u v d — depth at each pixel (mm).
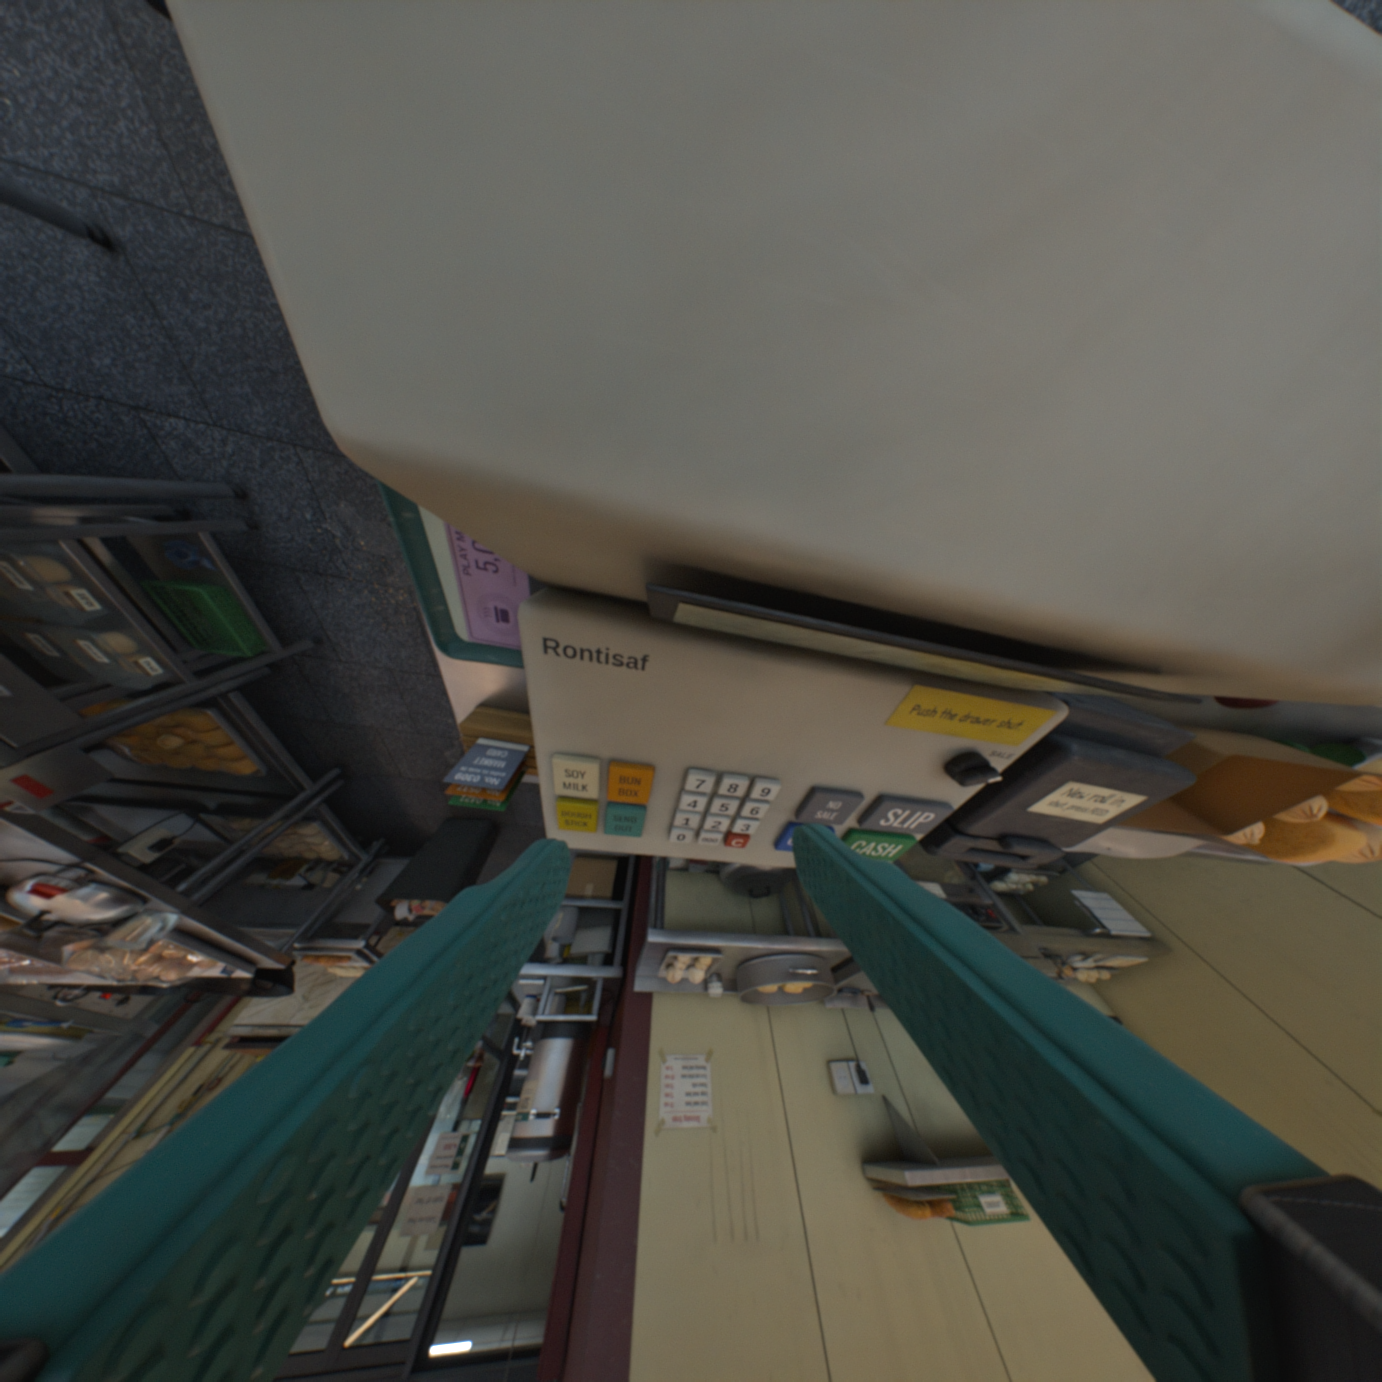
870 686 160
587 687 156
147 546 887
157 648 830
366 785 1751
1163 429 55
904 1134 1119
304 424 848
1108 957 1535
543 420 53
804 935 1661
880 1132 1149
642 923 1548
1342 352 50
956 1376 827
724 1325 820
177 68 561
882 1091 1238
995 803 254
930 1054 55
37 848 840
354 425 53
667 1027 1263
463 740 322
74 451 872
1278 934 1279
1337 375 52
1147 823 393
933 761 195
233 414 833
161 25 539
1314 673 89
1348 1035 1132
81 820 1531
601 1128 1566
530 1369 2042
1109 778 231
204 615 1004
